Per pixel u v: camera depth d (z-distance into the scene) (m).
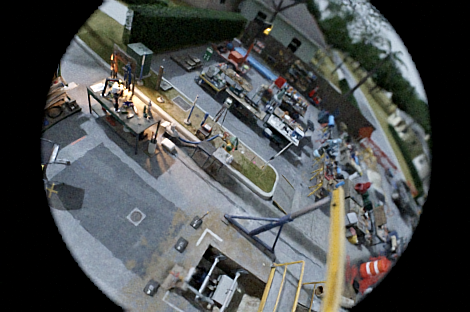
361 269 5.319
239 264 3.652
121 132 3.895
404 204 9.677
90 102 3.755
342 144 10.461
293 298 3.735
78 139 3.492
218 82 6.946
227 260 3.804
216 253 3.831
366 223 6.759
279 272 3.994
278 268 4.046
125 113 3.542
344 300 4.029
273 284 3.744
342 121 12.997
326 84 12.100
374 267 4.953
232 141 4.724
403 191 10.362
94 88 3.467
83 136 3.590
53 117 3.262
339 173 6.298
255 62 11.037
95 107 3.882
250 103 6.883
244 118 7.142
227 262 3.888
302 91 12.505
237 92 6.601
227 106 5.065
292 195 5.885
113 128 3.844
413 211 9.409
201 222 3.861
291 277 4.053
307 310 3.909
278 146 7.167
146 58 4.943
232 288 3.613
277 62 12.716
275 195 5.306
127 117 3.497
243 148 5.840
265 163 5.957
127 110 3.610
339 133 11.781
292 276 4.082
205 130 5.045
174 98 5.588
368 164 11.657
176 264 3.125
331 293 1.483
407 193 11.271
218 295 3.658
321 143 9.121
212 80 6.787
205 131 5.022
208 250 3.944
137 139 3.602
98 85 3.563
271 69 12.558
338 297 1.390
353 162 8.897
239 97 6.730
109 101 3.497
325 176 6.093
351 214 5.739
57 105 3.432
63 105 3.580
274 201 5.141
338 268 1.604
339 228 2.025
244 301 4.231
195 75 6.800
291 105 8.349
